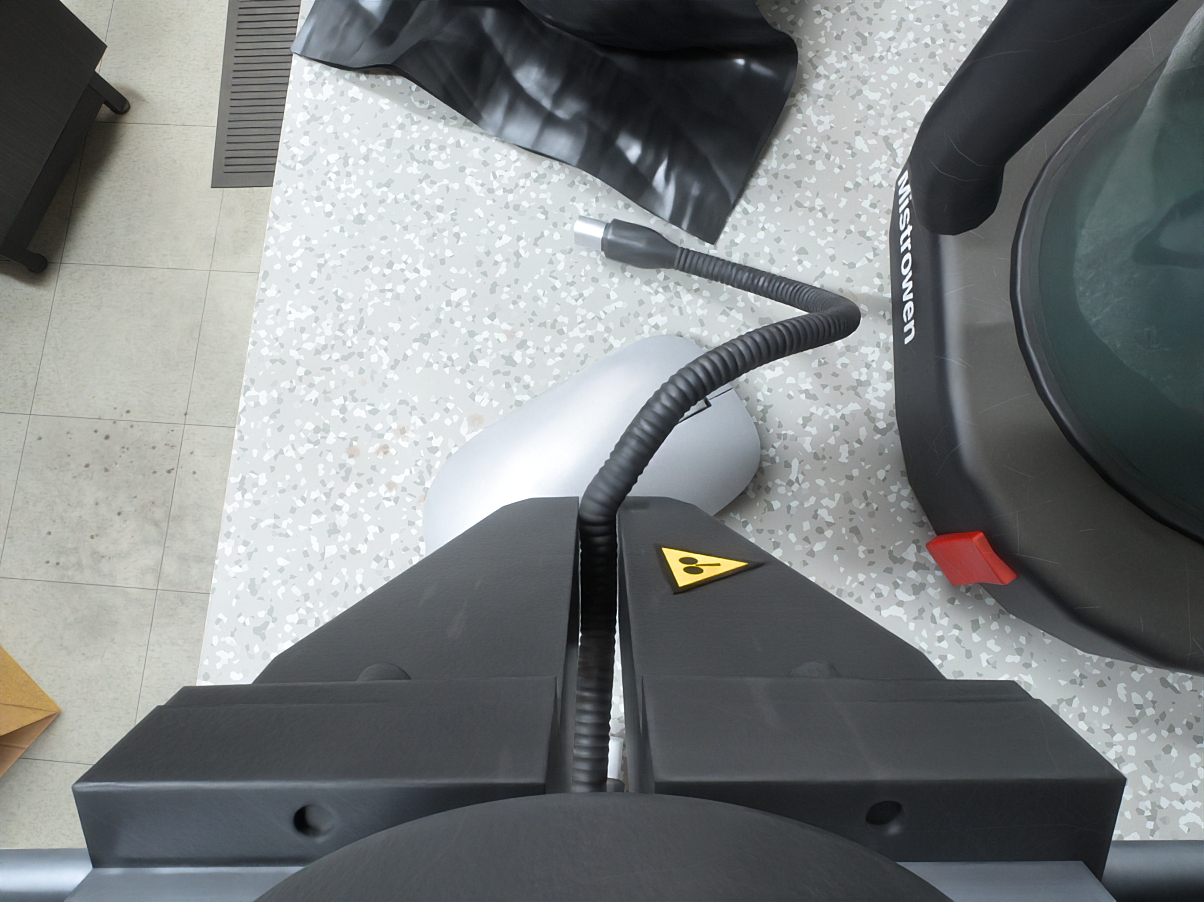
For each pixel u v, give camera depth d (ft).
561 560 0.318
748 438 0.613
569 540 0.343
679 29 0.618
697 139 0.684
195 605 3.646
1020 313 0.513
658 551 0.326
